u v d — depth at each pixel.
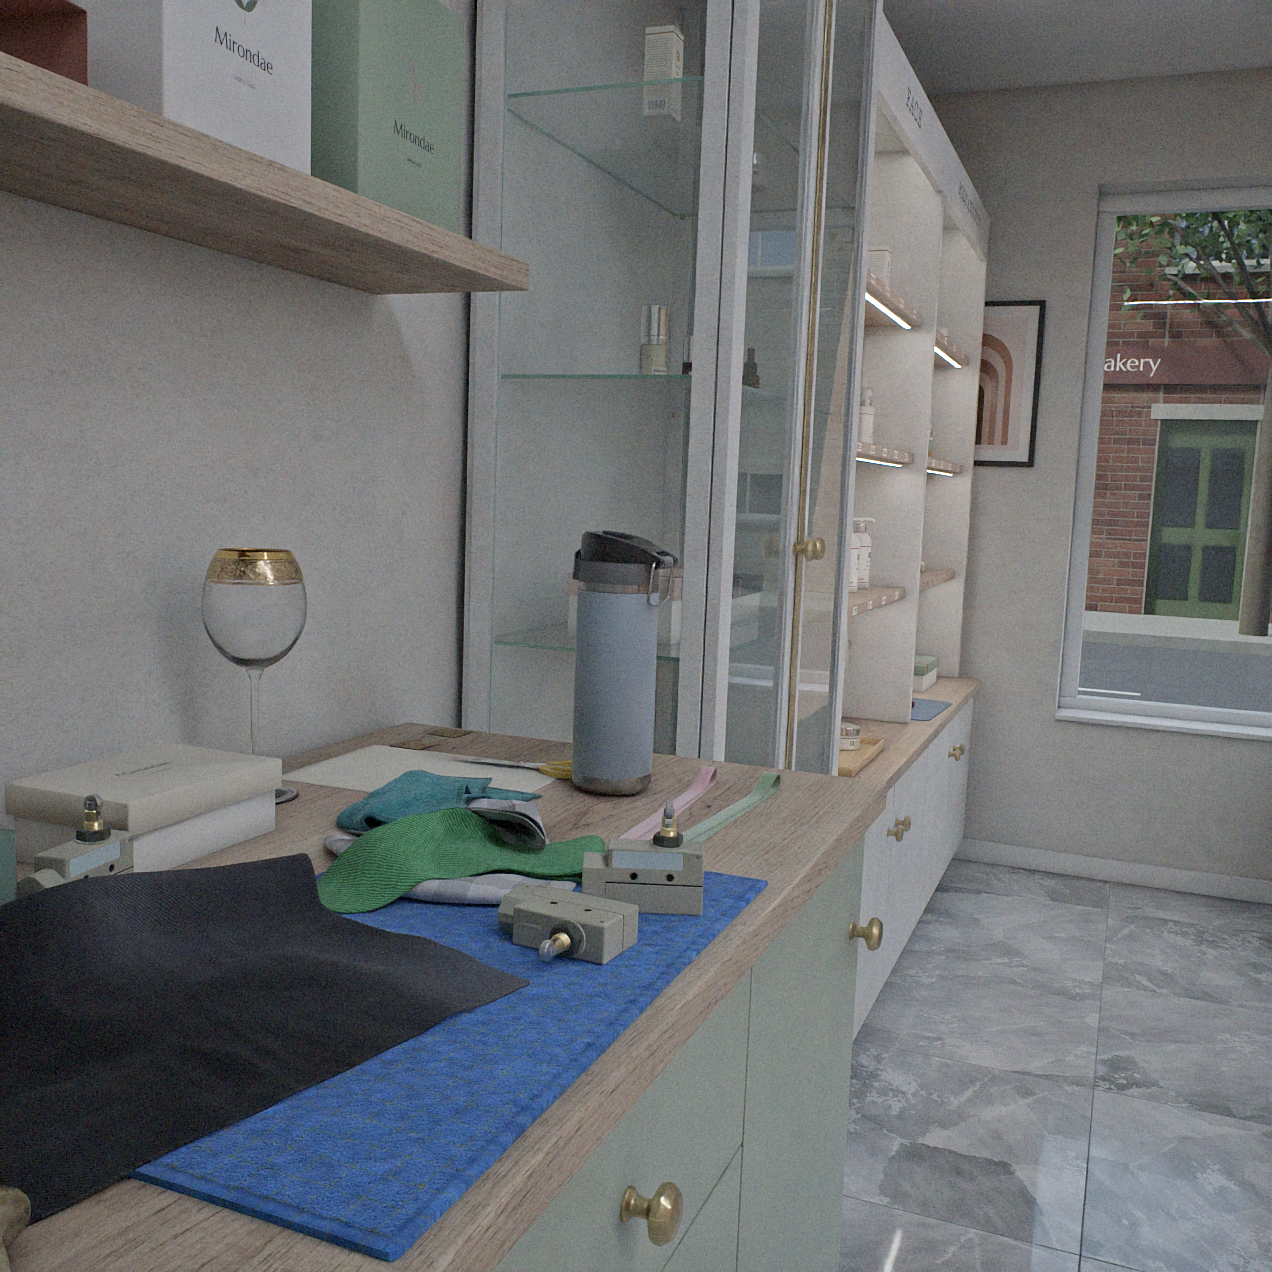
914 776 2.889
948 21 3.258
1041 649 3.889
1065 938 3.341
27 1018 0.637
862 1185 2.105
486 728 1.629
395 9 1.156
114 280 1.058
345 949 0.765
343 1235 0.479
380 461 1.447
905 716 3.056
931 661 3.640
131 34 0.892
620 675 1.168
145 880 0.742
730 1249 0.934
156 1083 0.587
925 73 3.663
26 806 0.913
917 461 2.986
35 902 0.687
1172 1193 2.117
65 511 1.029
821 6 1.692
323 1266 0.466
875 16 2.000
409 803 1.036
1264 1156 2.250
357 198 1.039
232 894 0.776
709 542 1.494
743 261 1.466
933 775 3.185
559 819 1.102
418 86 1.204
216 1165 0.524
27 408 0.986
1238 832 3.722
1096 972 3.106
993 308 3.833
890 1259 1.903
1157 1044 2.703
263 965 0.716
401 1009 0.678
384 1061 0.624
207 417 1.175
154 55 0.888
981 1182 2.128
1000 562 3.912
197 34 0.921
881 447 2.617
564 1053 0.640
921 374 2.963
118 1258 0.466
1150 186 3.706
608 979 0.738
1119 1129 2.327
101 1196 0.505
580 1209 0.648
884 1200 2.062
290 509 1.301
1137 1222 2.027
